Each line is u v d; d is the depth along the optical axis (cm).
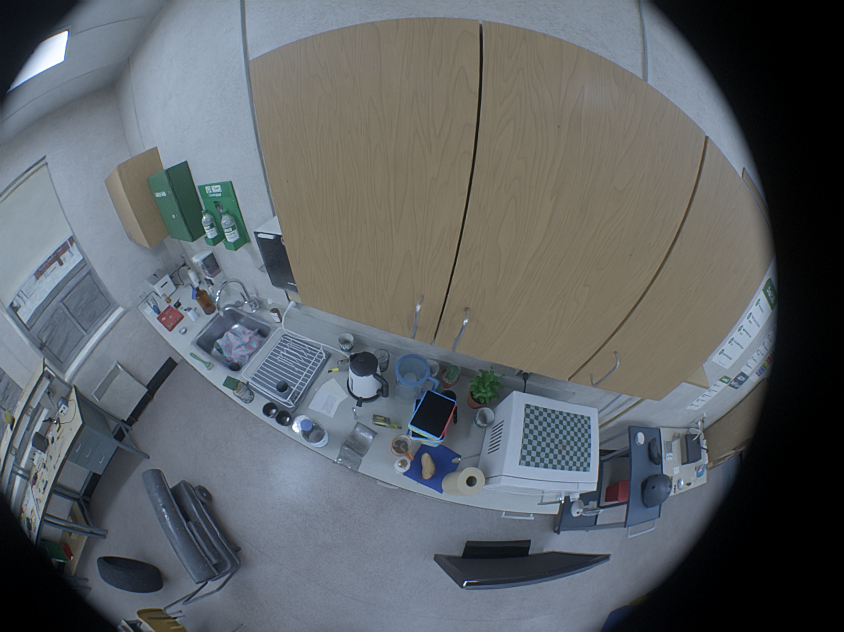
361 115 26.8
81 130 49.9
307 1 27.1
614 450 97.1
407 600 63.1
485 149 23.6
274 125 32.1
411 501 125.0
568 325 33.4
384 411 97.2
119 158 97.3
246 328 154.7
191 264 166.2
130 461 116.8
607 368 33.3
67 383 77.3
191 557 52.3
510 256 31.8
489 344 45.8
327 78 23.9
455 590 63.9
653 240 15.9
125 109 71.4
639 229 16.9
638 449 53.1
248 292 137.1
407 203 33.9
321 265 51.6
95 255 104.6
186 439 151.2
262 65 23.8
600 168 16.5
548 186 22.4
